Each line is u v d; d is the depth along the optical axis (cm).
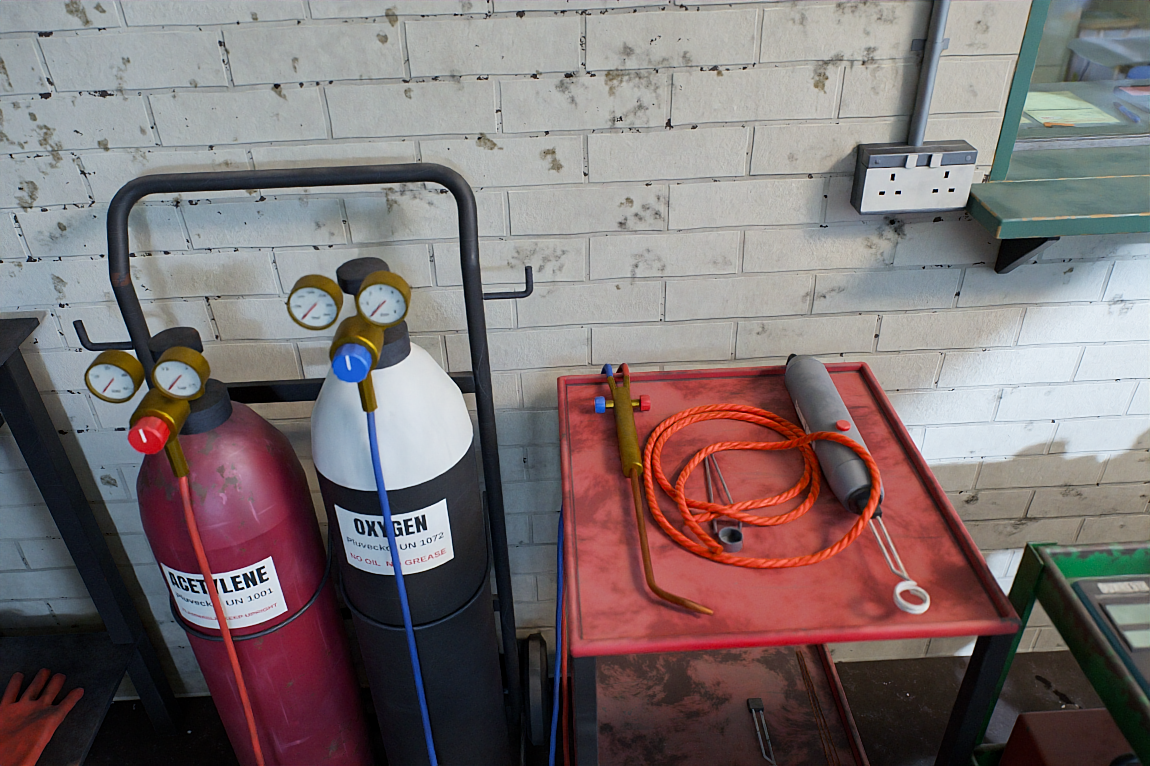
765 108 116.3
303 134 115.7
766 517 101.9
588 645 87.6
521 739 159.4
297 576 117.2
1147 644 79.1
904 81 115.1
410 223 123.3
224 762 165.6
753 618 91.3
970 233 127.7
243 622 115.1
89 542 142.1
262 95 112.7
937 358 139.7
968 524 160.2
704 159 119.9
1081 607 82.3
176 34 108.2
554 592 165.6
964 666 178.7
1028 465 152.9
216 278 126.7
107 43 108.5
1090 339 138.9
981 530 161.2
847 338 136.9
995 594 91.8
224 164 117.5
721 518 104.0
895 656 180.2
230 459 106.7
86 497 148.2
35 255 123.6
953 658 180.5
